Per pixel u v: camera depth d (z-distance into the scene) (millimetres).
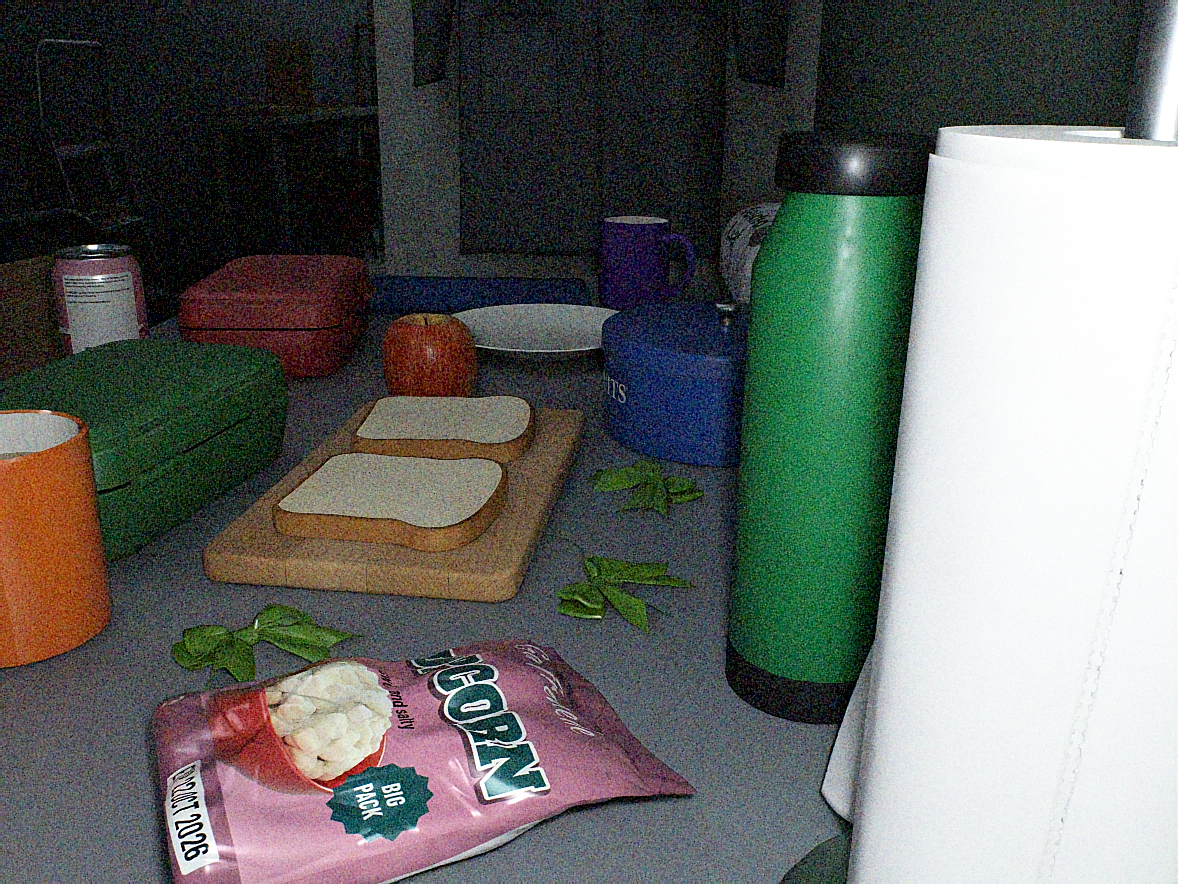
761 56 1986
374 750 349
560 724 372
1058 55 696
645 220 1224
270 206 5291
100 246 857
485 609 525
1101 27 623
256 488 672
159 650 484
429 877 350
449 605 529
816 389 391
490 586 527
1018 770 230
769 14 1980
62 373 643
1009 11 810
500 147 2089
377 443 675
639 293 1177
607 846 365
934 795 244
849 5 1682
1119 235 193
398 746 350
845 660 425
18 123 3280
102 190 3770
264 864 307
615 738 395
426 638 498
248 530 572
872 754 267
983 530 223
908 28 1200
